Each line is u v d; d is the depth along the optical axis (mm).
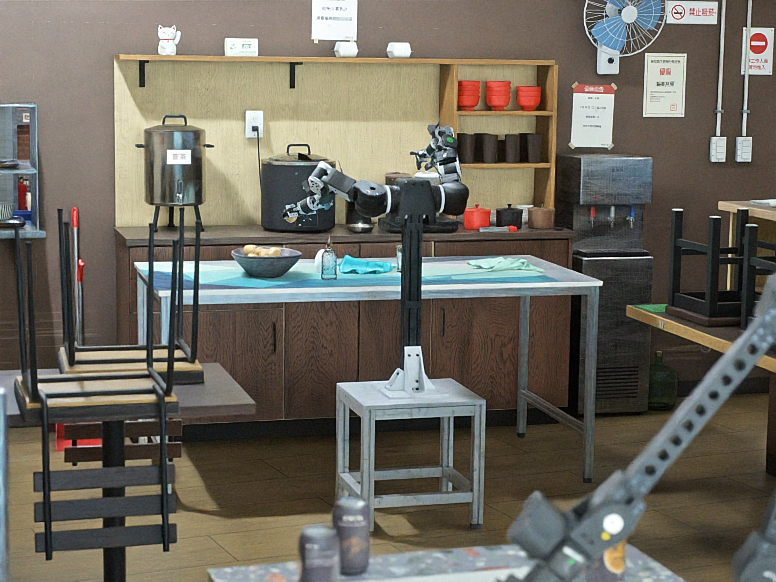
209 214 7424
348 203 7415
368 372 7227
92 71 7212
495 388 7400
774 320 2207
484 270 6676
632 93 7912
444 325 7252
